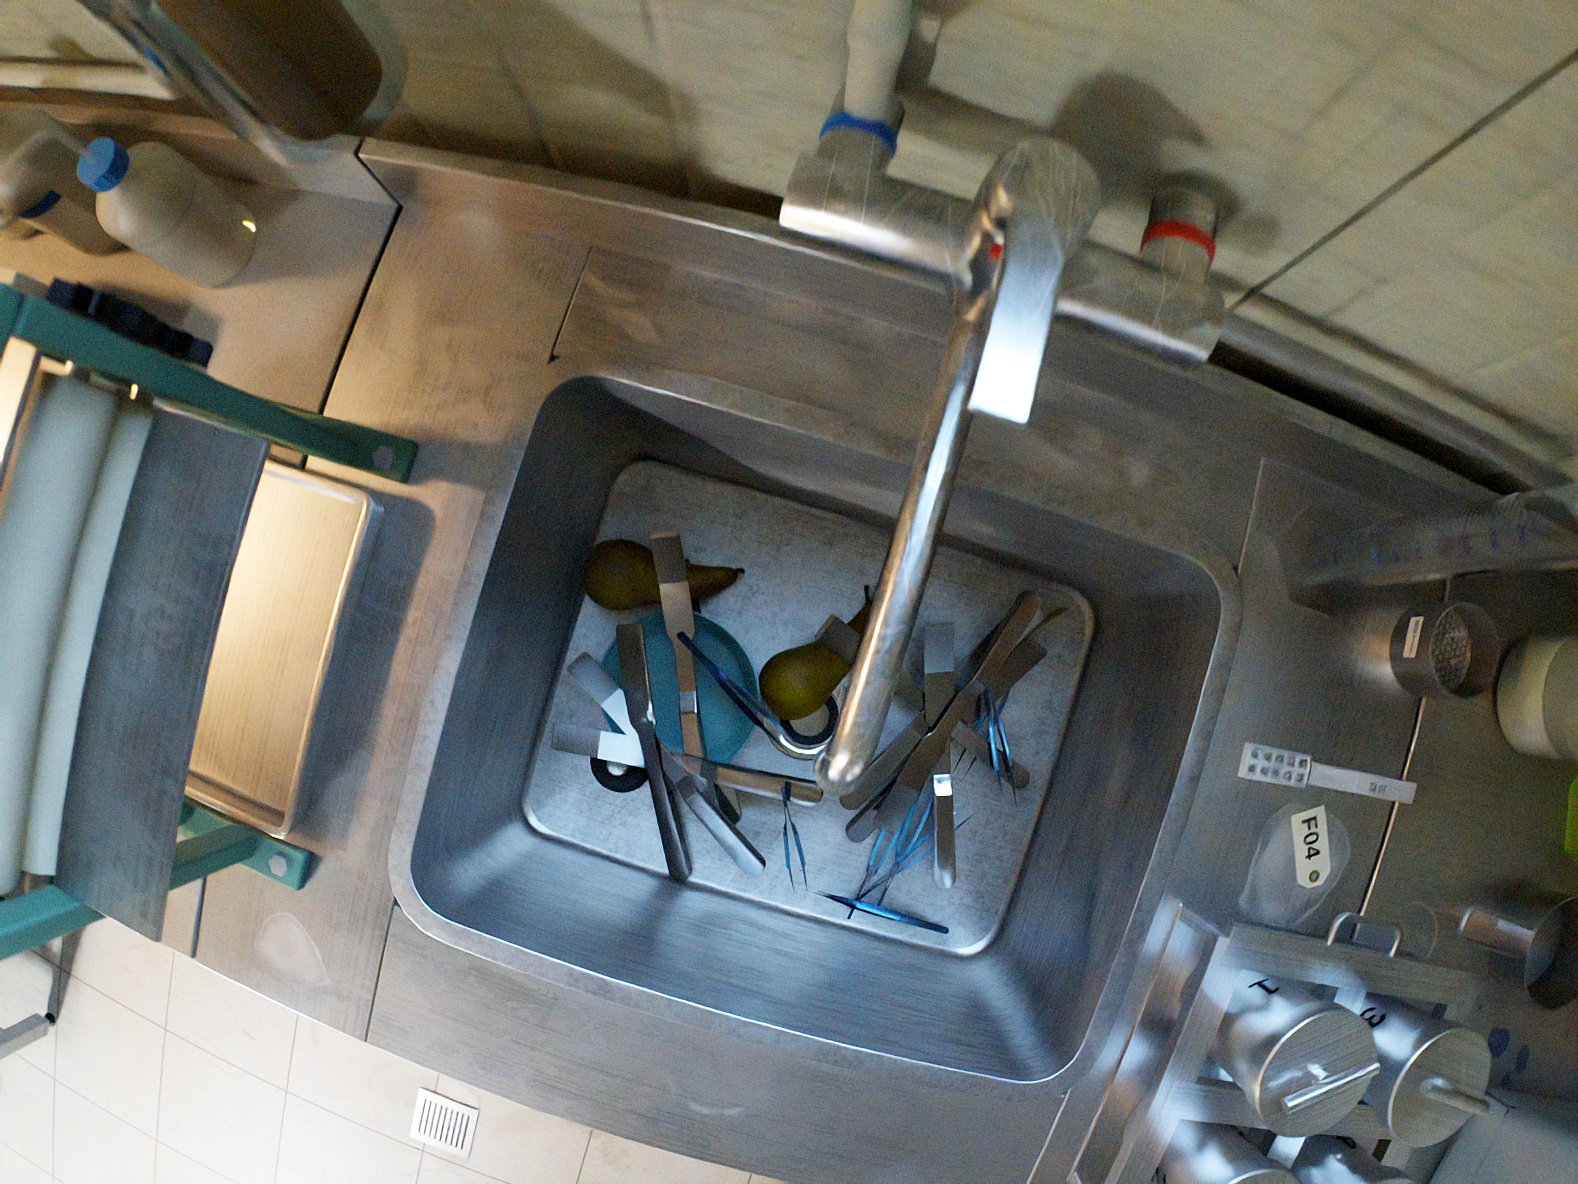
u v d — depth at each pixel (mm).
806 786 700
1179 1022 481
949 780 745
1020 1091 542
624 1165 1367
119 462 358
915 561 375
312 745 538
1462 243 303
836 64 352
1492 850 551
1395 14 209
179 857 456
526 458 567
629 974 560
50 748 351
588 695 776
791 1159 543
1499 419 429
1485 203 271
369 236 570
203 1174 1359
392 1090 1371
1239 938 475
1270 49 251
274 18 261
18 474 302
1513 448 406
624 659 716
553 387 562
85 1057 1368
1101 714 706
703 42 359
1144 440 564
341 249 570
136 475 357
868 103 318
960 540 737
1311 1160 465
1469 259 310
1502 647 558
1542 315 318
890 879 769
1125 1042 546
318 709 528
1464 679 534
